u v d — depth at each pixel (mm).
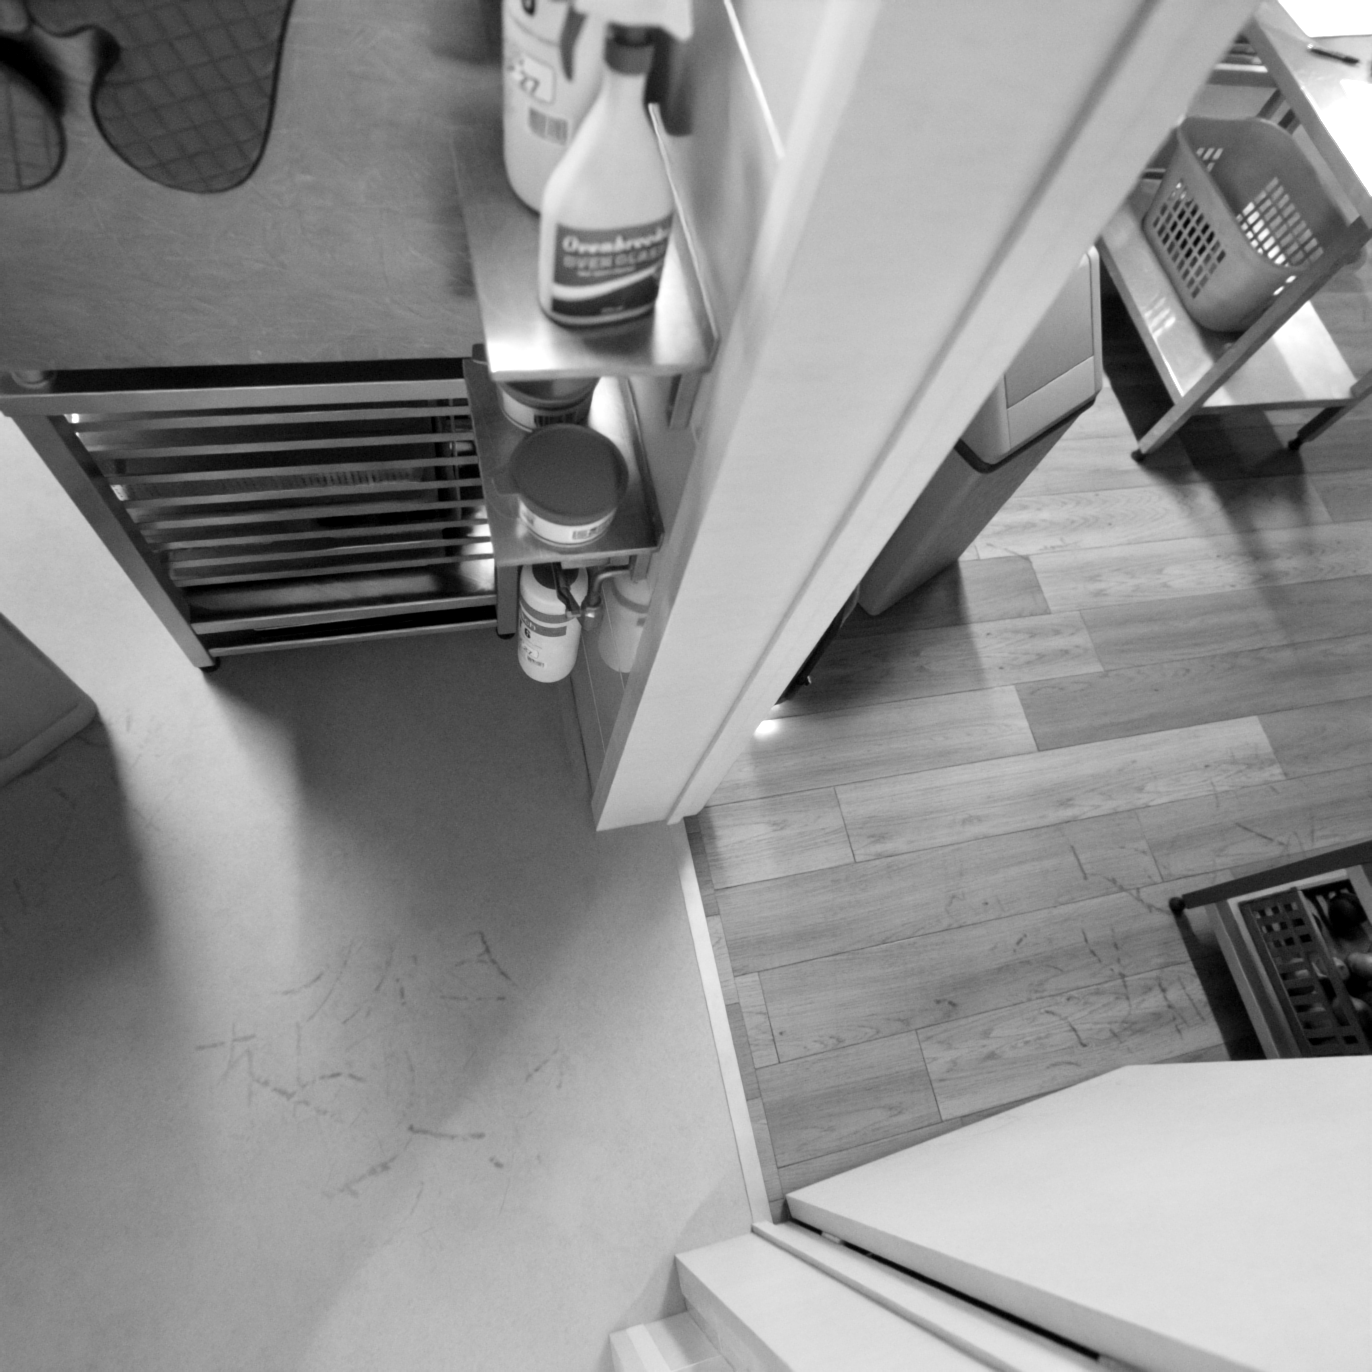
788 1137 1779
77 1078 1594
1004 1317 1247
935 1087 1870
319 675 1961
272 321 1078
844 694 2191
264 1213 1570
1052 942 2044
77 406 1184
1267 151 2640
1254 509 2704
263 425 1430
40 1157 1540
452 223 1011
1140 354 2877
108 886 1722
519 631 1596
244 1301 1517
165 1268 1514
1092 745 2270
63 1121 1566
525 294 792
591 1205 1669
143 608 1944
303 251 1002
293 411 1451
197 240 963
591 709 1792
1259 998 1934
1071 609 2425
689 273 821
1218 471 2738
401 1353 1530
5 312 992
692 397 866
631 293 773
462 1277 1588
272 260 1004
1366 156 1972
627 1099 1750
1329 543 2709
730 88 683
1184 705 2373
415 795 1900
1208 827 2241
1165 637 2449
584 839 1932
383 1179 1623
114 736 1830
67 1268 1490
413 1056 1708
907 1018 1915
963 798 2143
